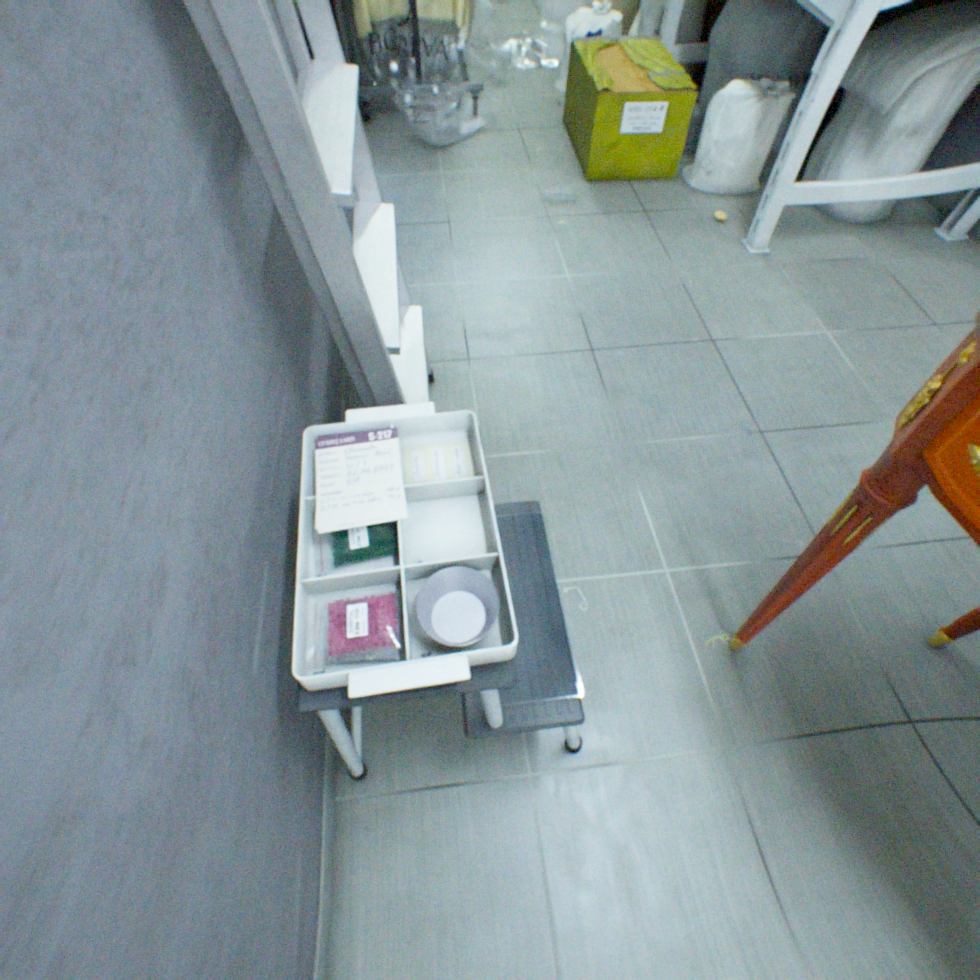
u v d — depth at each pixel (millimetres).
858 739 1026
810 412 1498
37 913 331
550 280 1820
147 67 534
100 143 438
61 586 345
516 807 957
